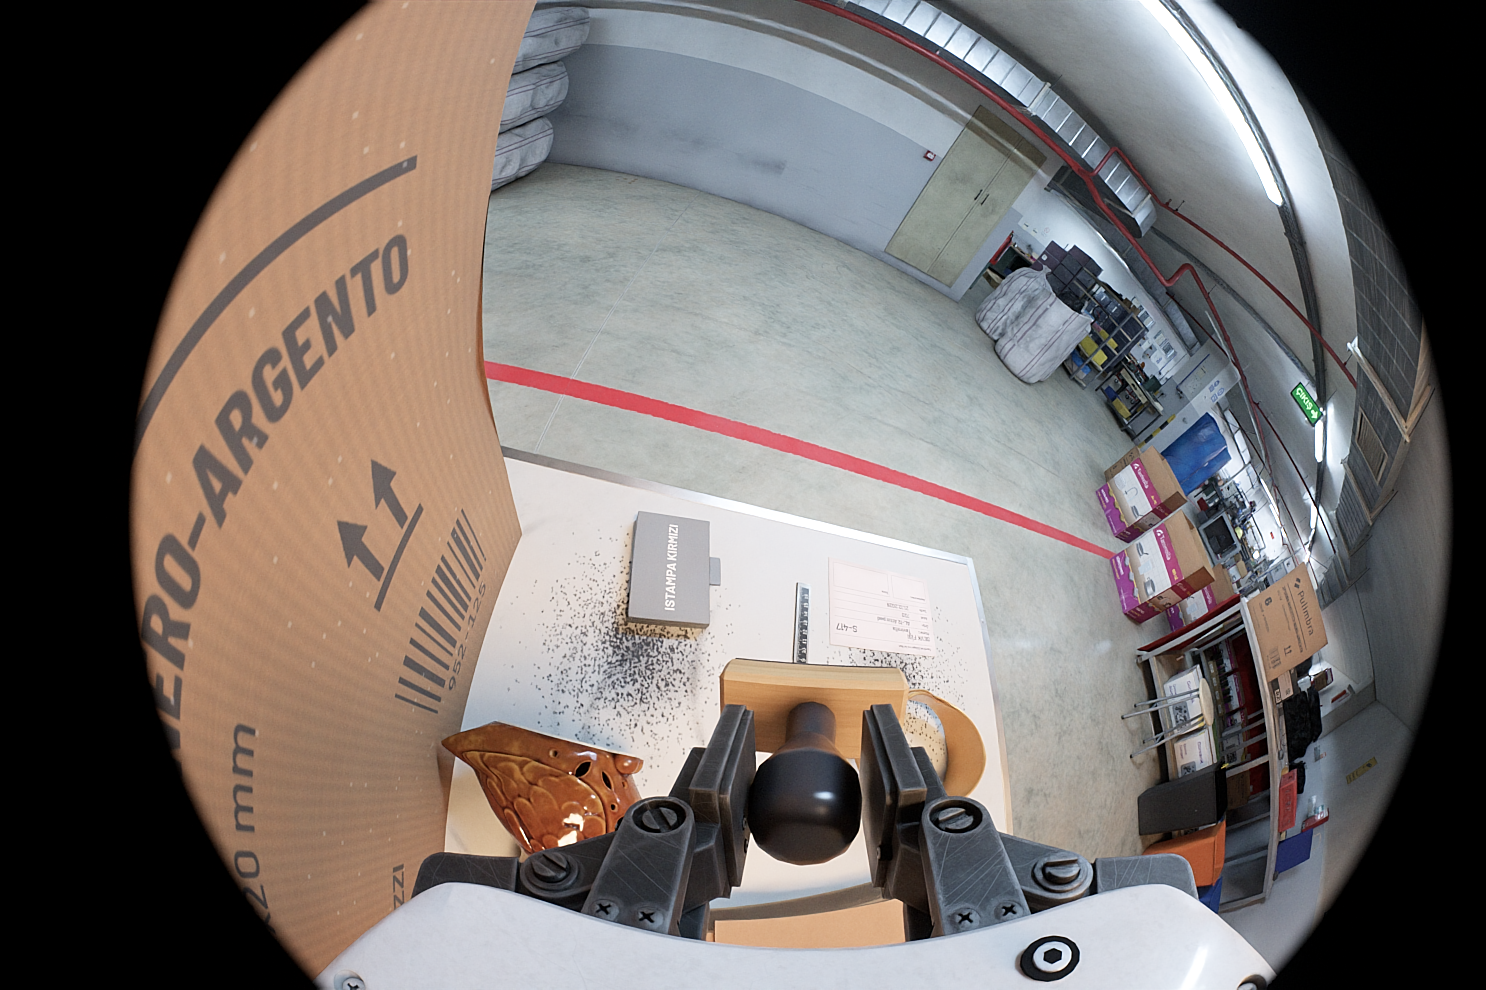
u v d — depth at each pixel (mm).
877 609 475
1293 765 1153
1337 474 1461
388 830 104
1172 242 2689
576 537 372
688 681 348
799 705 121
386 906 69
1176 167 1276
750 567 438
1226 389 4182
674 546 395
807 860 71
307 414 63
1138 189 1954
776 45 2016
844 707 121
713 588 408
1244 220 974
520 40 54
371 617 120
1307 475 2648
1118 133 1571
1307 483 2791
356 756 94
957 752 392
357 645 107
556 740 218
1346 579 1315
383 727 124
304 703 64
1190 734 1647
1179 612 2699
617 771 233
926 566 548
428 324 119
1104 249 7181
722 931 191
